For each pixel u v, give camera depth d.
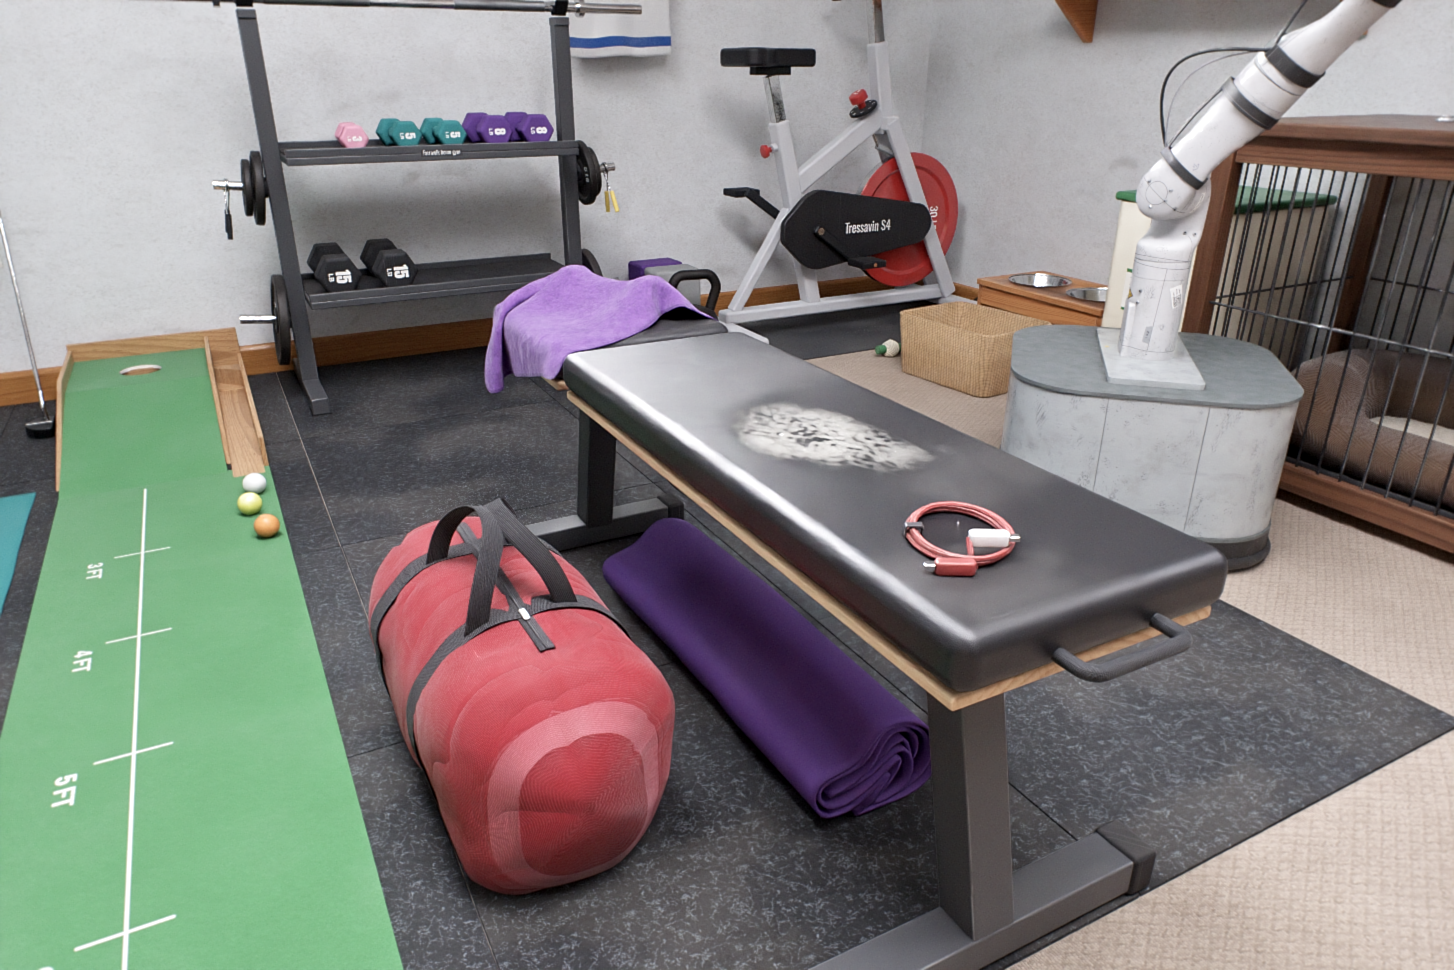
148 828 1.071
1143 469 1.597
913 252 3.243
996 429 2.294
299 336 2.446
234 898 0.981
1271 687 1.326
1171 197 1.584
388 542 1.729
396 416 2.358
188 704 1.280
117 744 1.205
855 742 1.075
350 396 2.502
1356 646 1.430
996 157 3.179
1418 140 1.553
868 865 1.028
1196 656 1.396
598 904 0.980
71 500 1.887
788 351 2.913
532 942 0.937
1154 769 1.170
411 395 2.510
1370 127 1.614
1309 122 1.746
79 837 1.059
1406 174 1.597
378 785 1.142
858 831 1.074
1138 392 1.568
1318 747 1.208
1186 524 1.612
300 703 1.282
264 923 0.952
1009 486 0.865
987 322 2.732
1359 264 2.189
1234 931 0.957
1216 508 1.589
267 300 2.650
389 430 2.266
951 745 0.857
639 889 0.998
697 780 1.151
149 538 1.734
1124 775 1.160
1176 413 1.549
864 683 1.136
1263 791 1.134
